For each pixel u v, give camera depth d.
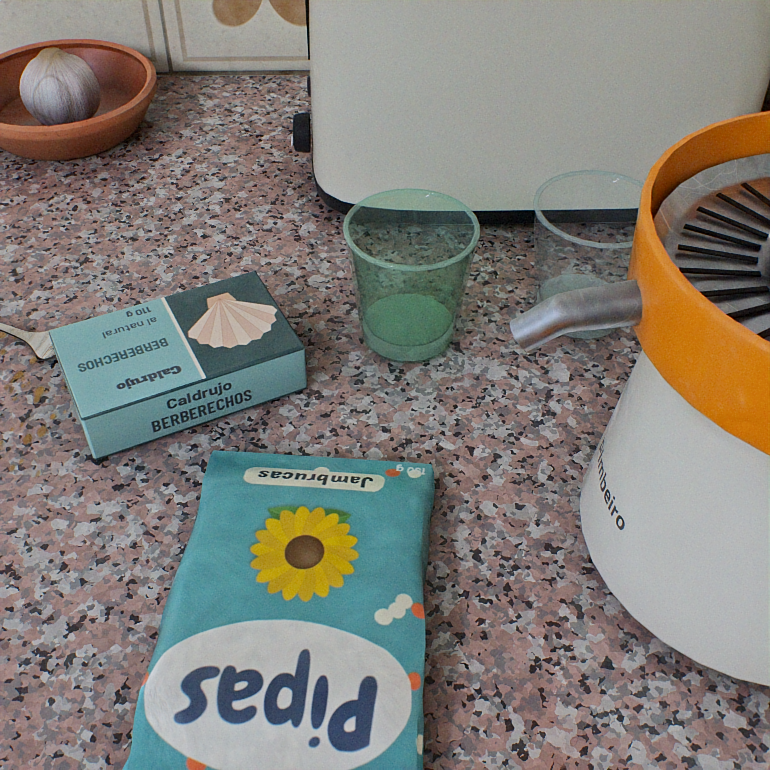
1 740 0.343
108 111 0.654
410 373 0.481
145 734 0.330
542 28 0.480
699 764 0.339
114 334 0.454
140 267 0.542
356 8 0.479
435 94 0.504
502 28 0.480
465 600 0.386
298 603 0.362
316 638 0.352
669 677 0.363
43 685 0.359
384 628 0.355
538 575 0.395
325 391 0.472
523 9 0.474
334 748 0.327
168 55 0.700
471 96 0.505
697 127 0.525
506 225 0.574
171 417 0.440
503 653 0.369
